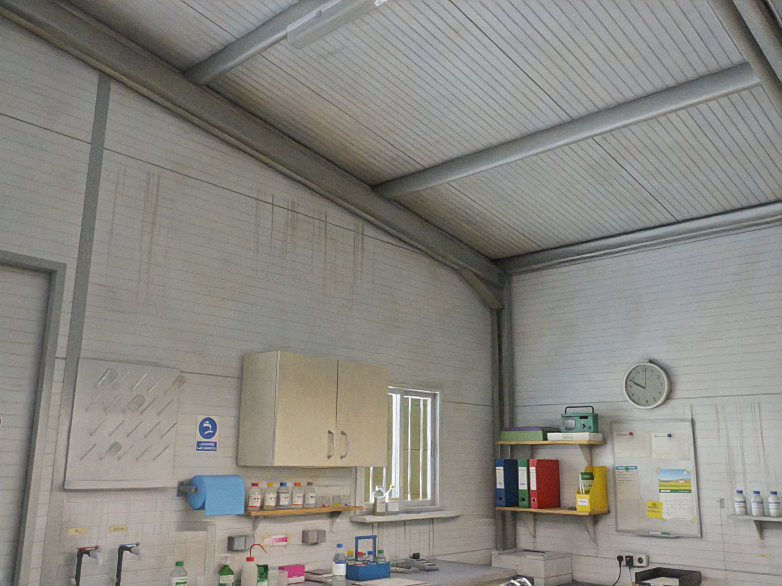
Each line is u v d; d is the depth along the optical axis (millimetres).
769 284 4340
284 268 4118
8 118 3102
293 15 3189
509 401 5367
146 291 3461
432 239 5062
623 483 4712
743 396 4326
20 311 3091
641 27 3116
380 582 3732
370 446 3992
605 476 4775
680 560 4400
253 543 3632
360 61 3551
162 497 3368
